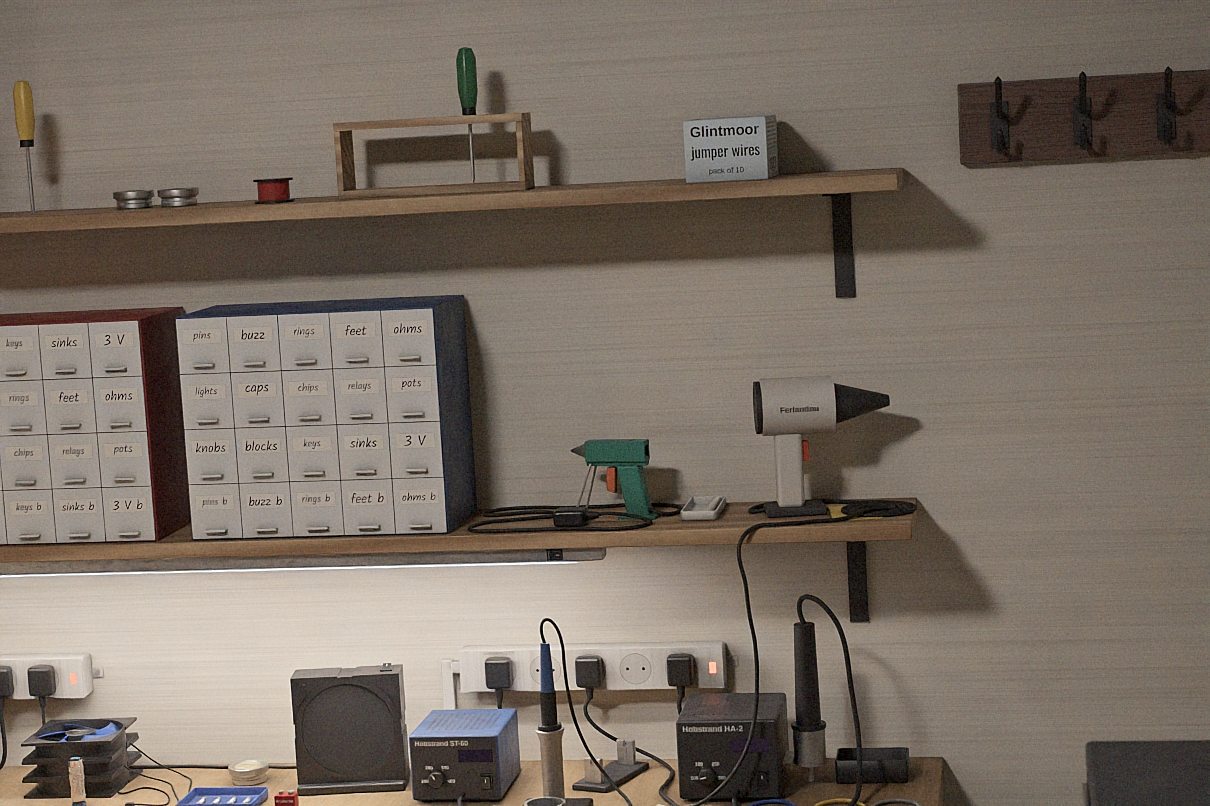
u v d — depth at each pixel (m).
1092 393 3.068
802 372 3.124
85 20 3.217
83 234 3.257
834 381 3.119
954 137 3.053
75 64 3.227
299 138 3.191
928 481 3.117
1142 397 3.059
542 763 2.981
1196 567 3.076
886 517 2.989
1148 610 3.094
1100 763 1.744
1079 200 3.039
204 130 3.210
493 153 3.152
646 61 3.103
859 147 3.074
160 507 3.123
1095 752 1.773
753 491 3.156
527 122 3.049
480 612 3.238
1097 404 3.069
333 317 3.029
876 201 3.080
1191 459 3.059
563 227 3.150
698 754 3.003
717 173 2.943
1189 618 3.086
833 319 3.109
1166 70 2.915
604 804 3.030
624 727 3.227
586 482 3.190
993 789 3.157
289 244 3.212
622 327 3.155
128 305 3.260
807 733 3.028
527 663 3.199
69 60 3.227
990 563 3.118
